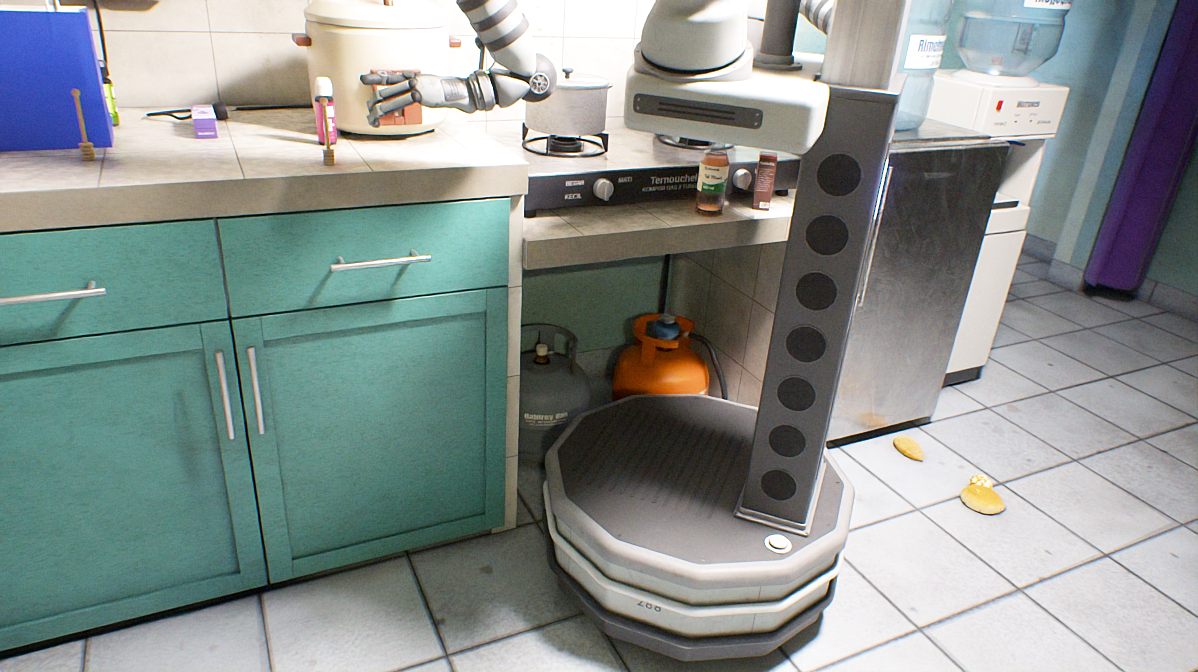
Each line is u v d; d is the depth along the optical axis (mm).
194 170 1306
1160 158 3075
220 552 1552
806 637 1626
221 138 1503
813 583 1508
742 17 1108
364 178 1365
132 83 1670
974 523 1993
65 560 1426
